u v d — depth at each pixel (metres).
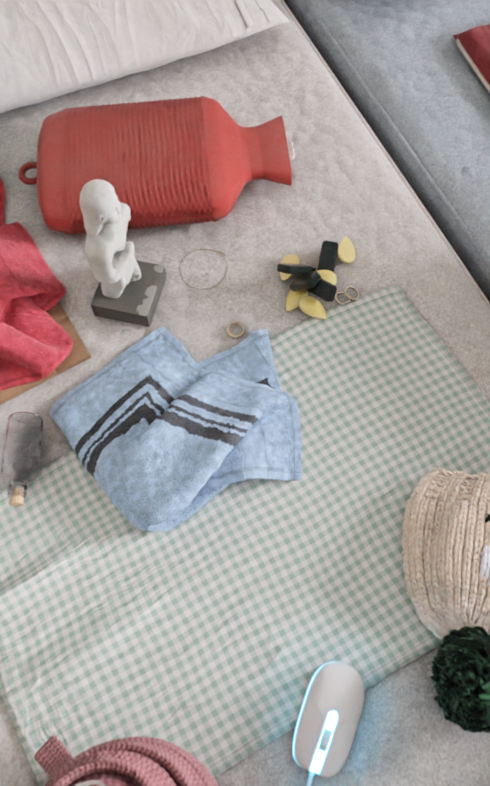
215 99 1.081
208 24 1.062
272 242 0.972
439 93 1.081
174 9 1.049
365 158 1.032
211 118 0.980
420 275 0.948
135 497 0.792
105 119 0.983
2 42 1.008
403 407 0.867
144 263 0.929
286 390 0.878
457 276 0.951
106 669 0.747
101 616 0.767
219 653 0.753
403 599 0.773
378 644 0.755
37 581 0.772
